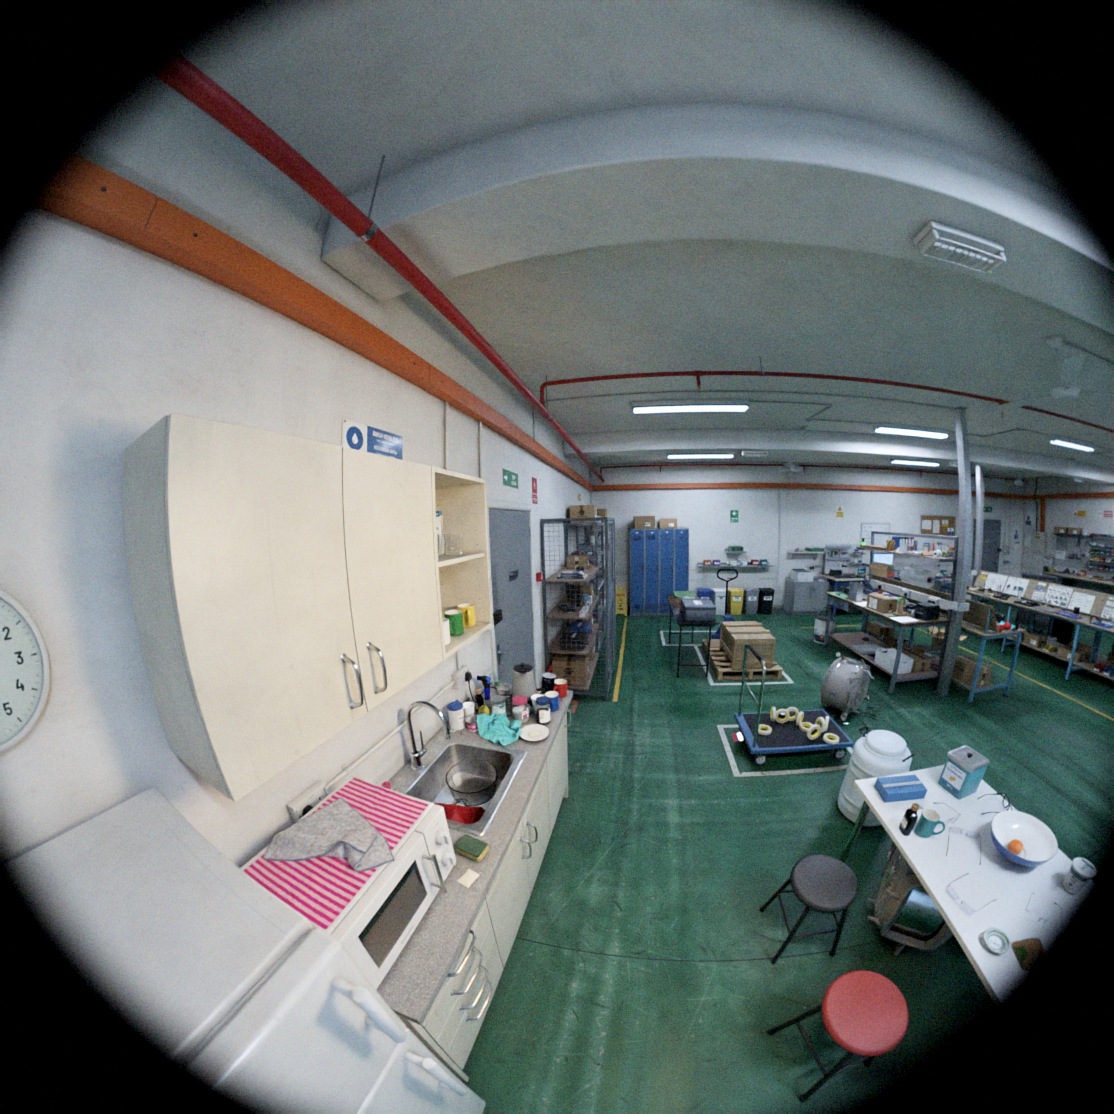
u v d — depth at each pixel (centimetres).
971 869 48.9
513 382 193.9
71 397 29.3
